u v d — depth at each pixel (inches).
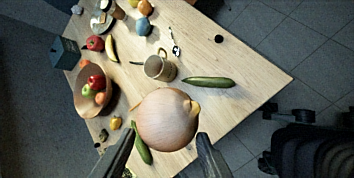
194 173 45.74
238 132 40.47
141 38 22.58
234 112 14.96
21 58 36.88
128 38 24.09
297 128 22.75
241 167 39.36
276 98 36.79
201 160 5.33
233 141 40.91
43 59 41.91
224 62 15.91
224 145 42.01
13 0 43.40
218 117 15.72
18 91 30.20
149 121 4.97
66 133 30.60
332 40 32.55
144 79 21.54
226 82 14.18
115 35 25.89
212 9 47.47
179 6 19.53
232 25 43.82
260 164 34.10
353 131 21.91
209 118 16.20
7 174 20.53
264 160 34.30
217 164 4.28
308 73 34.11
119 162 4.08
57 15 52.79
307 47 34.61
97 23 28.57
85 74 25.79
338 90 31.39
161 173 18.68
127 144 4.93
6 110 26.21
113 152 4.30
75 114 35.59
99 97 23.41
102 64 27.08
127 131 5.50
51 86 36.85
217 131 15.64
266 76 13.82
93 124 26.87
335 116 31.28
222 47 16.16
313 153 16.45
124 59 24.14
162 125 4.84
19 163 22.22
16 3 44.23
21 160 22.63
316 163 15.47
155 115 4.94
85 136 33.09
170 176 18.00
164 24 20.55
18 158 22.56
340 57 31.68
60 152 27.18
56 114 32.21
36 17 49.52
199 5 49.96
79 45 31.93
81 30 32.06
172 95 5.40
